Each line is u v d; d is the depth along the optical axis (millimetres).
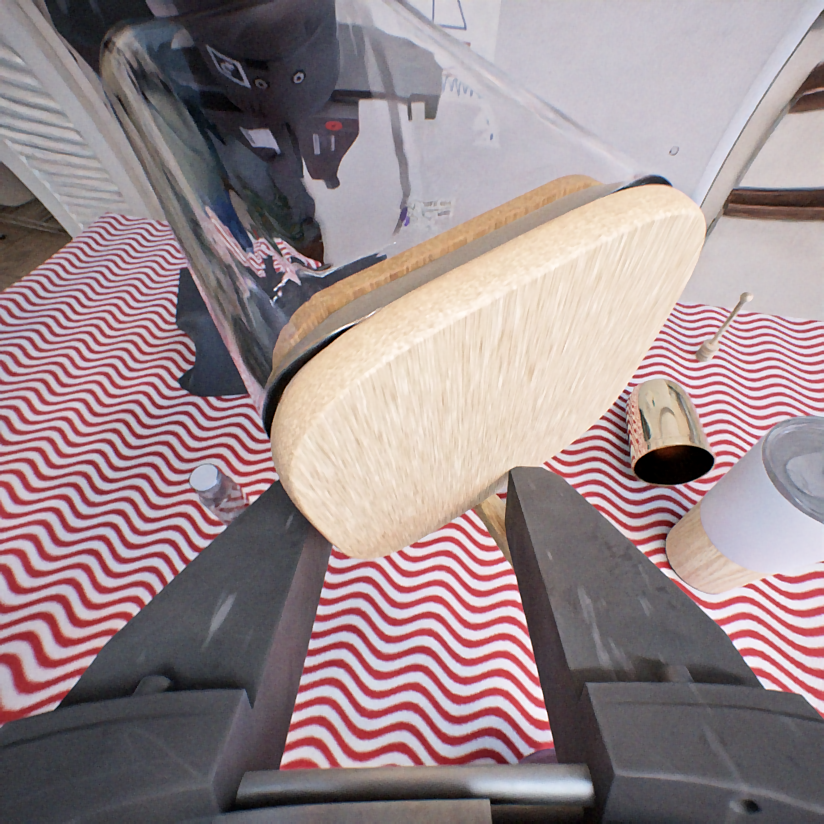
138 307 685
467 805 68
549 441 141
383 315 66
